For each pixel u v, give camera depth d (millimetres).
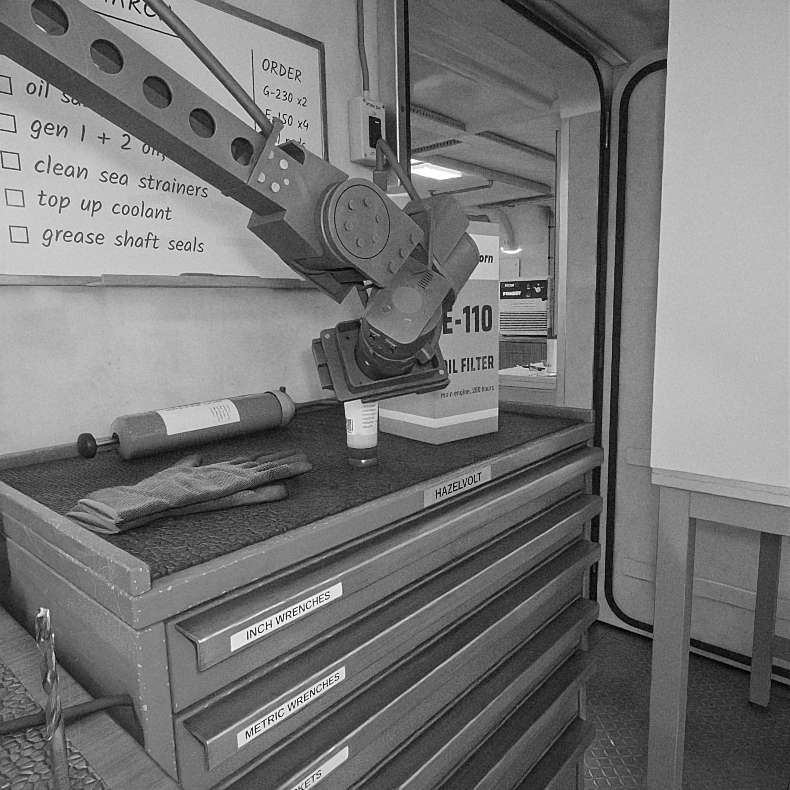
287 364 1066
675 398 876
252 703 465
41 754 369
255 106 349
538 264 5082
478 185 3984
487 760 758
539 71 2036
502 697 745
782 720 1672
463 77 2075
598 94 1912
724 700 1760
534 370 2763
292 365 1075
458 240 473
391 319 443
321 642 547
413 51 1783
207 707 461
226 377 975
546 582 822
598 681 1861
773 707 1725
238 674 482
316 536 525
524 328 4729
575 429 909
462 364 821
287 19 1006
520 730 810
